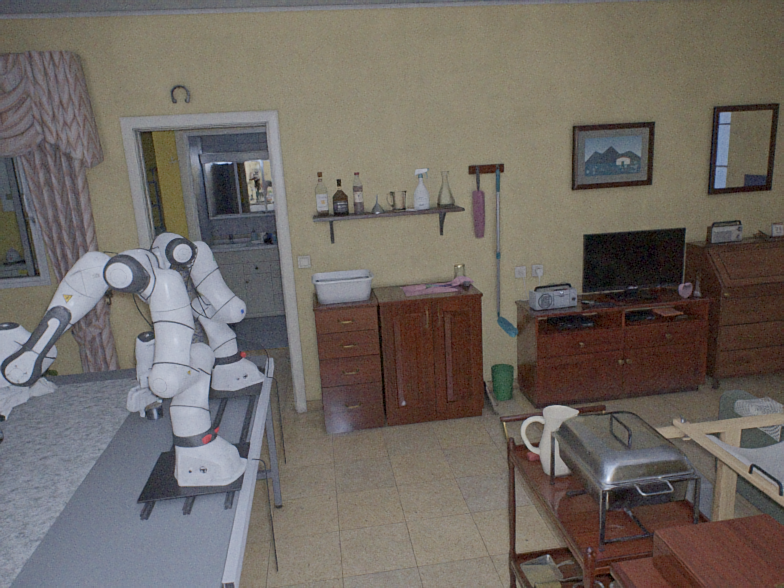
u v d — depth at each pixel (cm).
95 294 166.5
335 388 380.3
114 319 393.7
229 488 172.1
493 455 351.7
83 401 249.0
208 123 373.1
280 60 371.9
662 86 409.8
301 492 324.7
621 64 402.4
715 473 319.9
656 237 408.9
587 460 167.5
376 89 383.9
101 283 166.0
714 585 118.2
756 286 406.8
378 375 382.4
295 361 416.4
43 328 160.6
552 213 419.5
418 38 380.4
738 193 436.0
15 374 160.0
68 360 395.6
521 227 418.7
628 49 400.8
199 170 655.7
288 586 254.2
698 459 334.6
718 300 407.6
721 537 132.0
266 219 707.4
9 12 342.1
